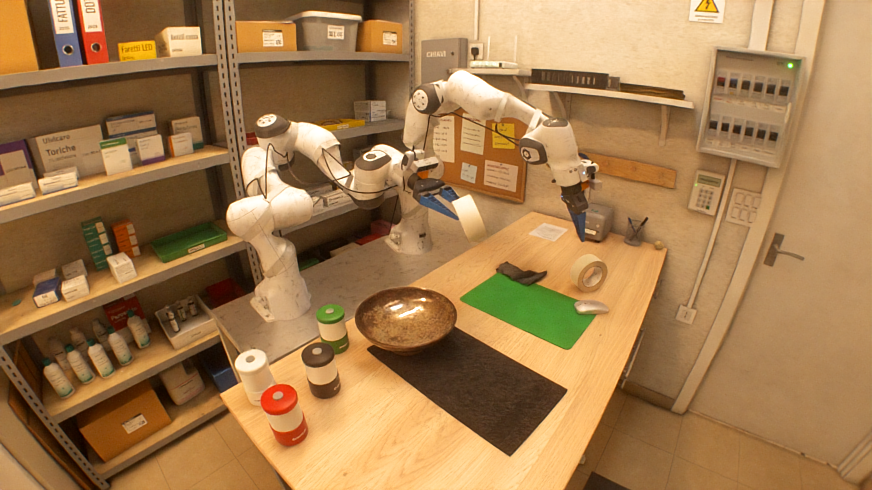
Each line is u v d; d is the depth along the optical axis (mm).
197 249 1409
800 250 1146
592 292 1157
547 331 975
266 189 950
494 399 758
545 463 609
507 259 1374
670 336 1588
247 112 1720
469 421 705
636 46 1288
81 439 1281
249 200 936
